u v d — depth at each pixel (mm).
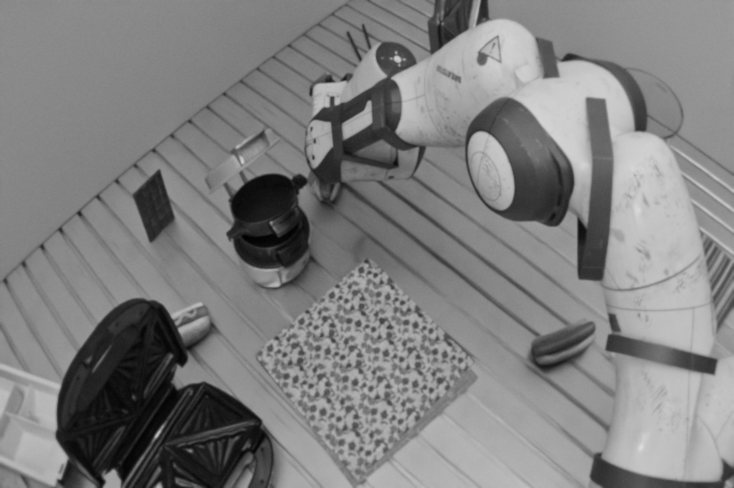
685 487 520
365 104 805
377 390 1019
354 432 978
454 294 1124
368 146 836
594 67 622
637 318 537
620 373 576
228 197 1267
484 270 1151
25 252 1183
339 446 965
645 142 526
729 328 1061
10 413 946
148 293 1139
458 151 1324
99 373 794
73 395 735
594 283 1139
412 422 985
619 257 535
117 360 803
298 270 1126
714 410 560
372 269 1155
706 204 1228
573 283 1128
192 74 1349
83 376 745
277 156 1328
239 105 1437
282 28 1506
